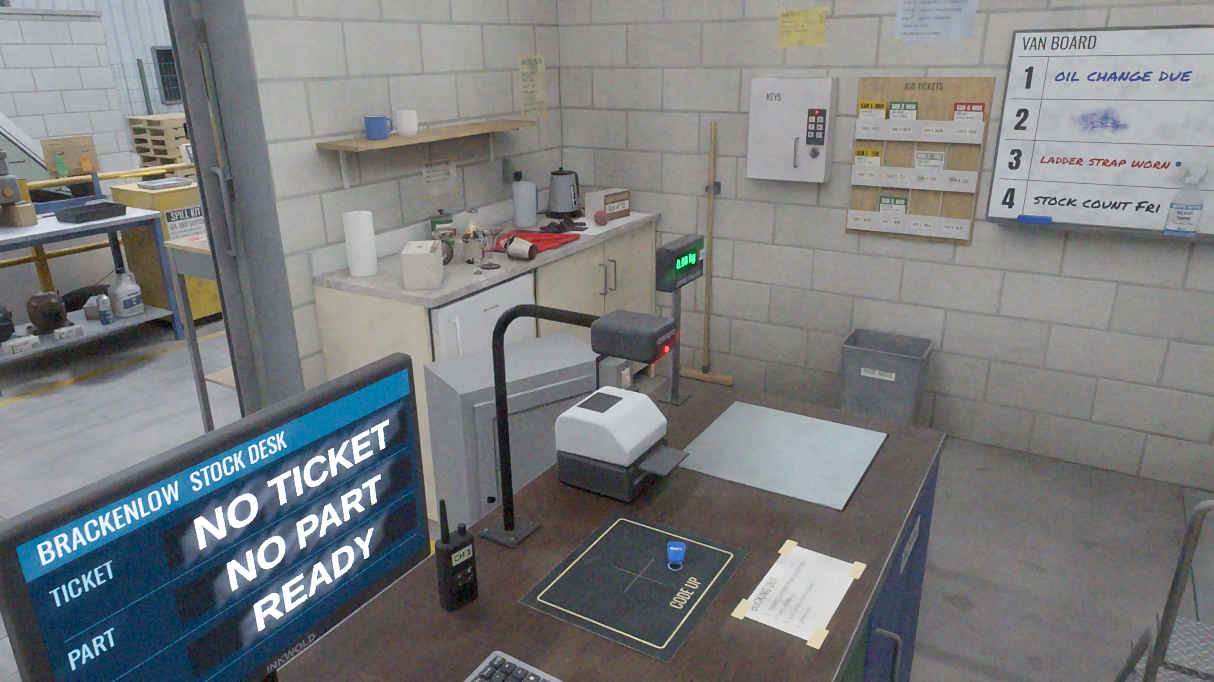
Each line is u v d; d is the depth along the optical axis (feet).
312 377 10.266
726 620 3.930
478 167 12.338
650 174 13.395
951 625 8.230
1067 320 10.834
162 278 16.768
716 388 6.571
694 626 3.883
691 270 6.030
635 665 3.654
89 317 16.023
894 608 5.025
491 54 12.172
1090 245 10.439
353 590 3.281
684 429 5.879
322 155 9.842
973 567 9.126
